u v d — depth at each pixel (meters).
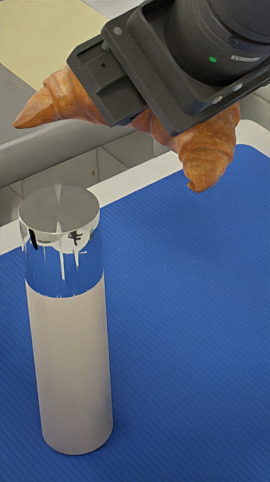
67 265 0.533
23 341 0.679
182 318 0.698
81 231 0.527
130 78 0.577
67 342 0.559
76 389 0.577
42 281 0.540
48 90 0.653
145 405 0.636
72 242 0.527
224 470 0.598
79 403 0.583
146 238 0.766
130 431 0.620
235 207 0.797
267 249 0.758
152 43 0.567
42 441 0.613
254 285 0.726
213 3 0.537
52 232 0.522
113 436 0.617
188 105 0.569
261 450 0.610
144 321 0.696
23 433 0.618
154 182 0.822
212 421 0.627
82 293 0.546
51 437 0.602
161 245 0.760
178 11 0.571
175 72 0.563
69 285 0.540
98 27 1.002
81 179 1.391
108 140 0.910
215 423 0.626
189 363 0.665
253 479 0.593
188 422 0.626
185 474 0.595
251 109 1.044
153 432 0.620
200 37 0.557
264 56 0.565
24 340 0.680
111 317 0.698
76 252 0.531
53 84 0.652
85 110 0.652
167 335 0.685
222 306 0.708
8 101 0.893
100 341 0.573
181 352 0.673
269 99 1.016
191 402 0.639
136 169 0.842
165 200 0.803
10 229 0.776
